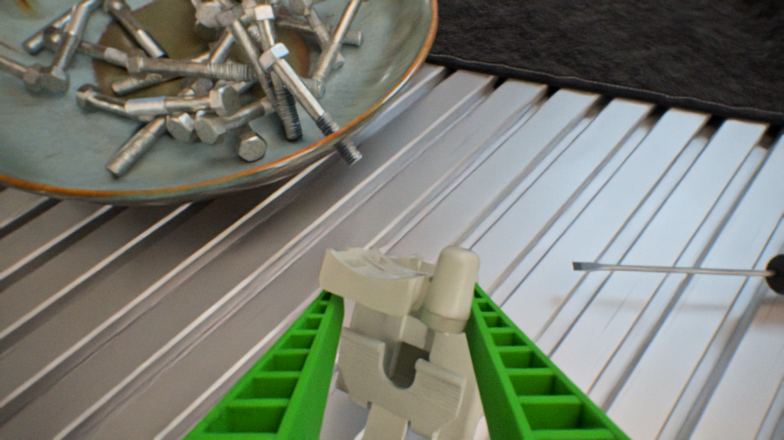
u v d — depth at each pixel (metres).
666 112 0.324
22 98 0.302
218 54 0.302
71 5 0.354
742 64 0.343
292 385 0.094
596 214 0.277
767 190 0.288
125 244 0.264
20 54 0.322
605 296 0.249
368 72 0.319
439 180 0.291
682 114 0.322
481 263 0.259
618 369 0.241
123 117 0.302
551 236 0.283
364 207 0.279
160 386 0.223
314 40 0.345
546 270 0.257
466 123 0.316
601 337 0.237
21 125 0.287
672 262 0.260
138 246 0.269
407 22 0.325
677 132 0.313
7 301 0.245
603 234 0.270
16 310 0.243
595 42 0.357
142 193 0.217
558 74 0.337
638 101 0.329
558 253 0.263
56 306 0.250
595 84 0.332
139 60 0.274
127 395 0.230
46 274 0.254
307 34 0.348
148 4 0.367
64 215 0.274
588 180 0.294
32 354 0.231
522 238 0.268
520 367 0.104
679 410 0.230
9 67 0.292
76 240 0.275
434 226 0.272
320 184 0.288
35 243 0.264
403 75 0.280
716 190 0.287
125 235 0.267
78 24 0.318
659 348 0.234
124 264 0.269
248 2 0.314
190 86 0.282
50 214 0.275
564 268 0.258
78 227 0.272
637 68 0.341
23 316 0.241
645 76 0.336
